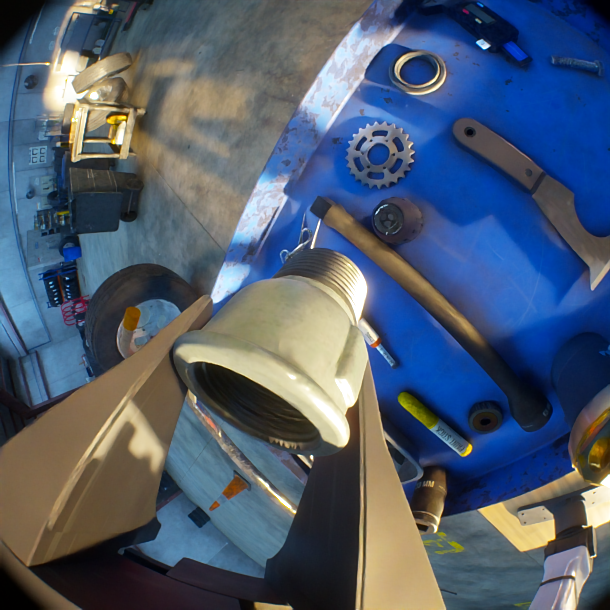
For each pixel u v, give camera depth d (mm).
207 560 8444
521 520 238
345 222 226
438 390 244
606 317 125
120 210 1981
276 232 299
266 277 331
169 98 1538
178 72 1387
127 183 1970
